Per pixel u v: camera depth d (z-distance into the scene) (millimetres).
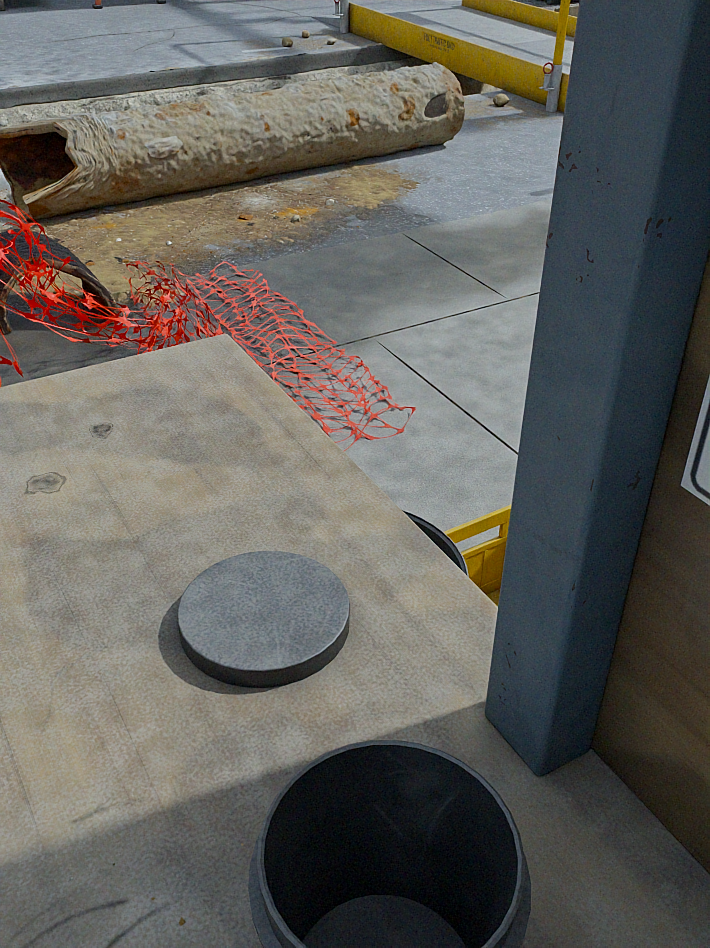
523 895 282
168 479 570
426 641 462
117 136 3188
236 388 658
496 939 259
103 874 362
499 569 1705
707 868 364
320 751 409
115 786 394
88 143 3151
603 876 363
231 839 374
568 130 272
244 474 574
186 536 526
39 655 453
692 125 246
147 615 475
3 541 522
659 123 243
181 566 506
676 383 302
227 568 487
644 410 300
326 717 424
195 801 388
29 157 3296
